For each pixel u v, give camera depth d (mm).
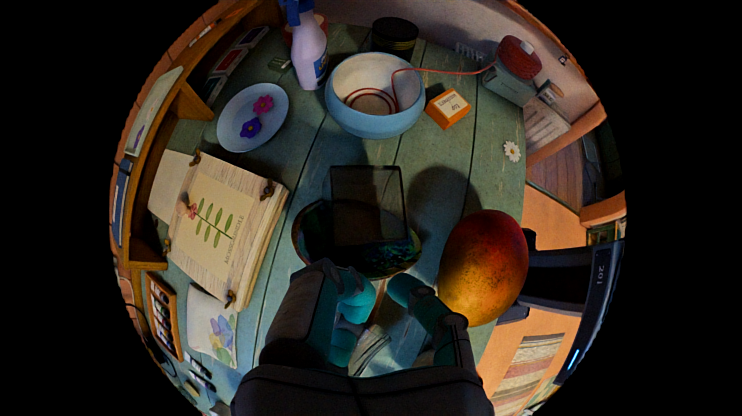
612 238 758
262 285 313
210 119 341
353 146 349
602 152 1349
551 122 496
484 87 385
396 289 149
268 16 344
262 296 311
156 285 283
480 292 217
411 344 310
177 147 338
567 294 504
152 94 189
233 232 285
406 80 325
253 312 306
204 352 269
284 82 364
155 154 304
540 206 1191
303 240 272
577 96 366
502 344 1055
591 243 1125
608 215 790
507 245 221
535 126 561
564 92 409
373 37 297
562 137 606
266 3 289
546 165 1241
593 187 1270
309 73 311
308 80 329
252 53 378
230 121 342
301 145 346
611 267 159
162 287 279
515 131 373
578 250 501
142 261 218
